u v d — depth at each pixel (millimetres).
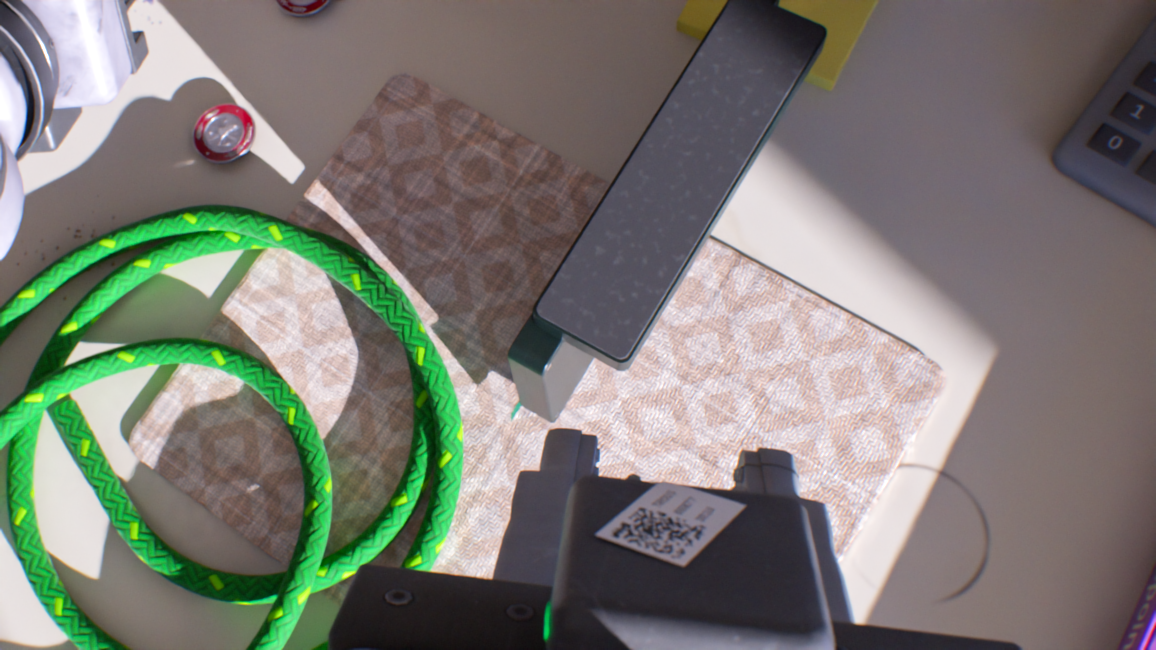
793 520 163
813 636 139
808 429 518
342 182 594
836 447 514
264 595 525
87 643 532
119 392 581
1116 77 532
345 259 558
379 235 582
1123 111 525
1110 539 487
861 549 502
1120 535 487
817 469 512
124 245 594
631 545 155
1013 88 554
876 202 547
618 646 143
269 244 580
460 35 612
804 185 556
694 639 141
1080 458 498
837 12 571
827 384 523
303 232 565
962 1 571
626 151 576
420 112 599
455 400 531
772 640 139
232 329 579
